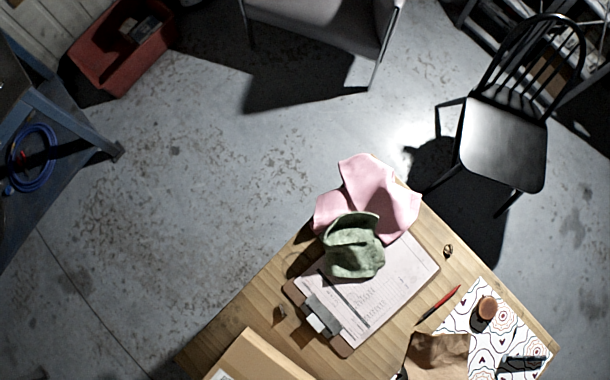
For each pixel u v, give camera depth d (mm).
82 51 1830
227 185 1831
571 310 1674
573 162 1826
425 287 869
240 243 1780
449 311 857
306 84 1919
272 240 1781
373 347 846
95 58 1950
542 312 1681
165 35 1850
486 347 834
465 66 1934
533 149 1389
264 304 869
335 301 863
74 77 1968
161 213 1811
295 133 1872
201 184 1834
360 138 1863
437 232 893
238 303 870
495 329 842
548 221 1769
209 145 1869
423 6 2009
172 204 1818
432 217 899
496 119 1416
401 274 871
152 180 1842
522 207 1786
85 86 1953
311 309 852
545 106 1885
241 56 1956
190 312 1723
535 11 1499
